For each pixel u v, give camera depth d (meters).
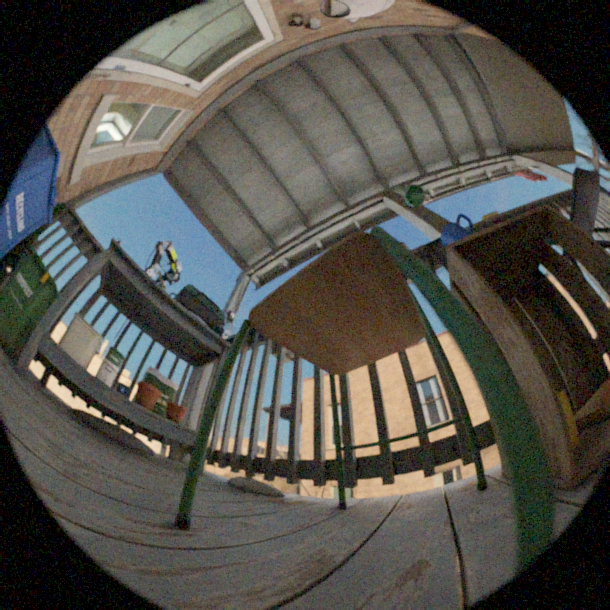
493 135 0.938
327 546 0.133
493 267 0.337
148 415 0.546
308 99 1.176
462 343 0.089
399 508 0.268
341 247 0.293
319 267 0.320
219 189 1.935
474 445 0.251
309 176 1.880
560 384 0.169
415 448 0.439
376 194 1.816
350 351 0.503
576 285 0.144
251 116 1.297
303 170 1.828
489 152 1.165
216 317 1.196
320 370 0.816
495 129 0.844
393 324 0.426
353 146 1.588
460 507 0.148
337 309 0.392
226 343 1.131
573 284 0.156
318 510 0.341
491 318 0.238
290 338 0.462
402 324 0.426
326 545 0.137
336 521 0.246
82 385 0.307
